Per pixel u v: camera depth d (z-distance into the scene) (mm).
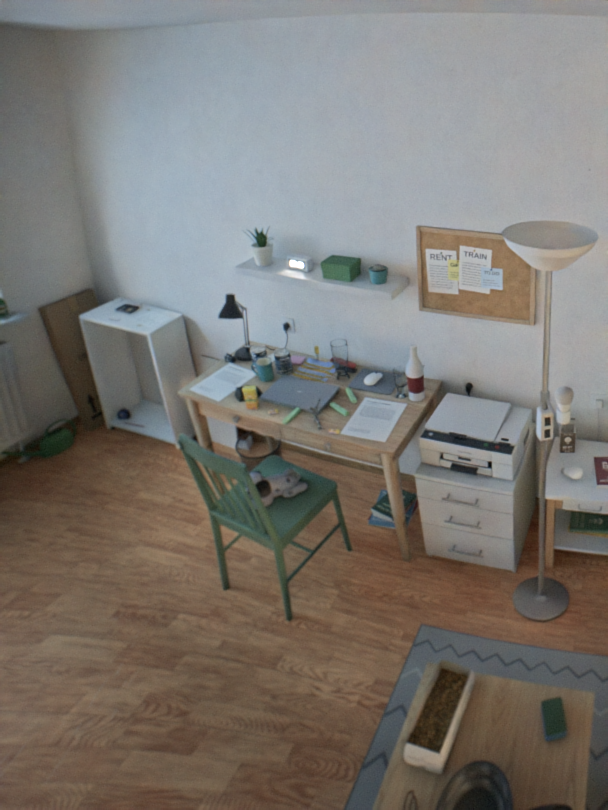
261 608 1889
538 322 2537
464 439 2239
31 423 2491
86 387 2725
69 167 2701
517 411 2487
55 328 2596
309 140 2482
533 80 2308
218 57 2453
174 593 1905
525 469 2405
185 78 2501
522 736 1241
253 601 1913
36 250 2542
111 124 2624
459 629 1934
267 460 2241
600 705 1651
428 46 2326
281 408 2231
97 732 1536
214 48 2445
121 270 2836
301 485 2089
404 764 1173
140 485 2411
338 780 1424
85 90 2602
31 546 2071
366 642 1816
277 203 2575
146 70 2522
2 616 1837
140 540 2114
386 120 2417
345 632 1845
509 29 2274
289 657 1722
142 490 2382
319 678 1665
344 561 2203
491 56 2306
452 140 2401
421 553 2335
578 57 2267
